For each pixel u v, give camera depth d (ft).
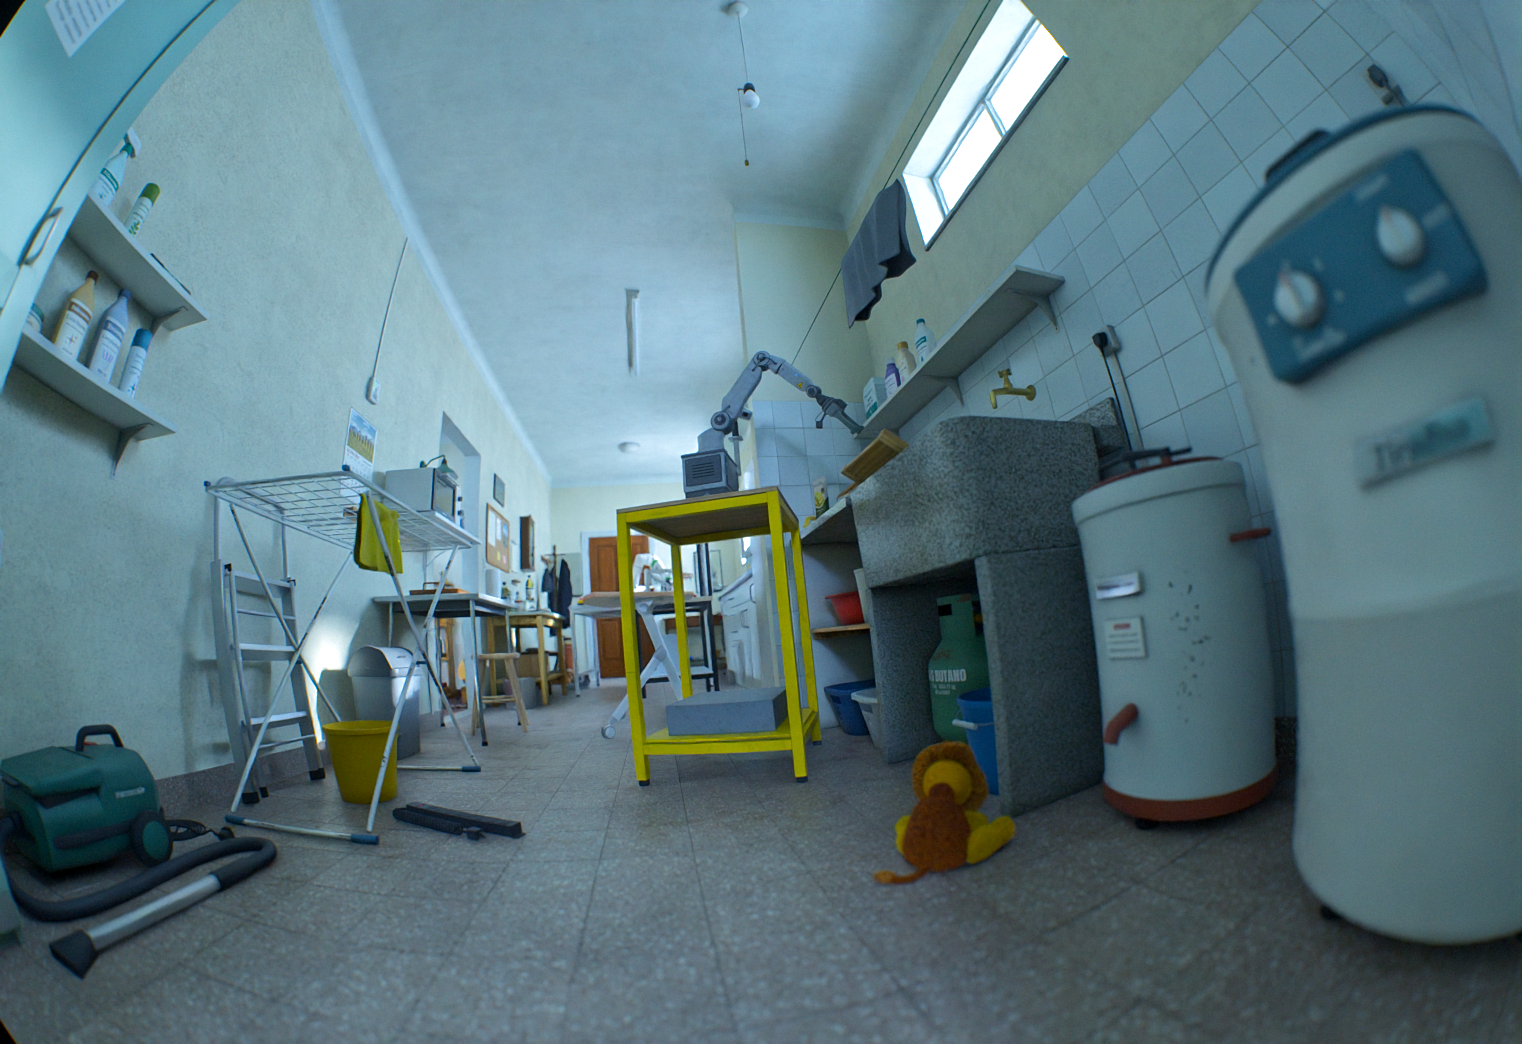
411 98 5.353
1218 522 2.310
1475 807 0.431
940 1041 1.213
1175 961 1.218
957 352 6.020
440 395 10.492
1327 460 1.103
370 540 3.888
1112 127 3.454
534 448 20.465
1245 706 2.107
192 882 1.473
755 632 11.632
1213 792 2.079
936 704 4.800
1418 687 0.728
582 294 11.546
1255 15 1.624
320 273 5.249
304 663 4.258
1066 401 4.813
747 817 3.944
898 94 6.884
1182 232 3.111
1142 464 3.916
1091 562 2.953
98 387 1.622
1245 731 2.080
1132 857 2.130
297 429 5.171
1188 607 2.327
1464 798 0.478
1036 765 3.243
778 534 5.281
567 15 4.849
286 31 2.685
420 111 5.658
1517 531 0.441
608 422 19.078
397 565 4.412
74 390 1.476
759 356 6.515
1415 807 0.642
